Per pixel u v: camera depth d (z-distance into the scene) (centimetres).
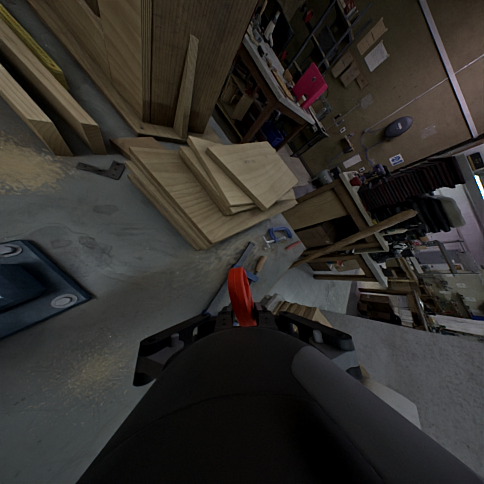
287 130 339.1
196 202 25.9
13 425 14.9
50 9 29.8
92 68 31.1
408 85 213.7
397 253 130.4
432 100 209.4
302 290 183.0
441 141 224.9
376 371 52.5
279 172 38.5
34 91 24.6
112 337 21.1
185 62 27.0
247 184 27.6
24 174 21.1
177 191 24.3
